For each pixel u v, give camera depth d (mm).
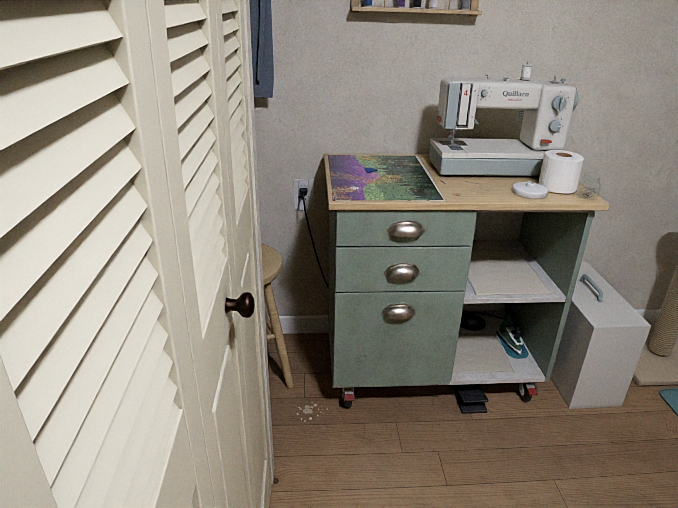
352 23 1591
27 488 198
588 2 1595
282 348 1749
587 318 1633
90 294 287
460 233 1414
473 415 1714
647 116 1777
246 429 901
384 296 1494
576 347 1697
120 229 322
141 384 360
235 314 786
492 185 1492
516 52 1657
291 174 1806
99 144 288
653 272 2082
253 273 1076
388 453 1565
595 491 1444
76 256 269
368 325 1537
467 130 1768
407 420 1689
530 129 1556
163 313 413
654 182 1896
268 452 1356
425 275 1469
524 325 1871
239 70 890
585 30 1635
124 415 329
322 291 2032
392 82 1681
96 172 297
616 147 1825
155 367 407
